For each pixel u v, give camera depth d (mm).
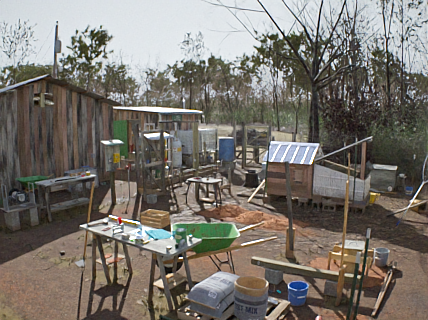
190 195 9710
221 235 5101
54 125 9961
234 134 14343
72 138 10586
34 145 9420
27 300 3746
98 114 11390
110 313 3682
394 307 3491
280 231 6550
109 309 3765
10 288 3982
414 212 7289
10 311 3412
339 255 4559
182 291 4289
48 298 3865
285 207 8300
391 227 6391
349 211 7729
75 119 10614
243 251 5635
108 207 8404
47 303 3739
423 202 6699
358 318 3388
